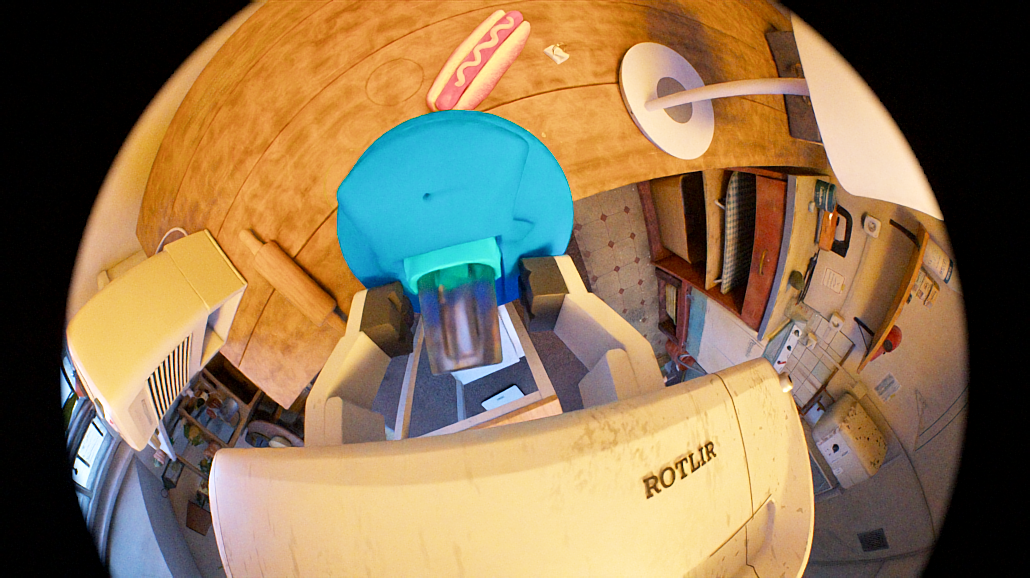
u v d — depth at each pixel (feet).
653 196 2.686
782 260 1.013
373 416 0.175
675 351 5.171
